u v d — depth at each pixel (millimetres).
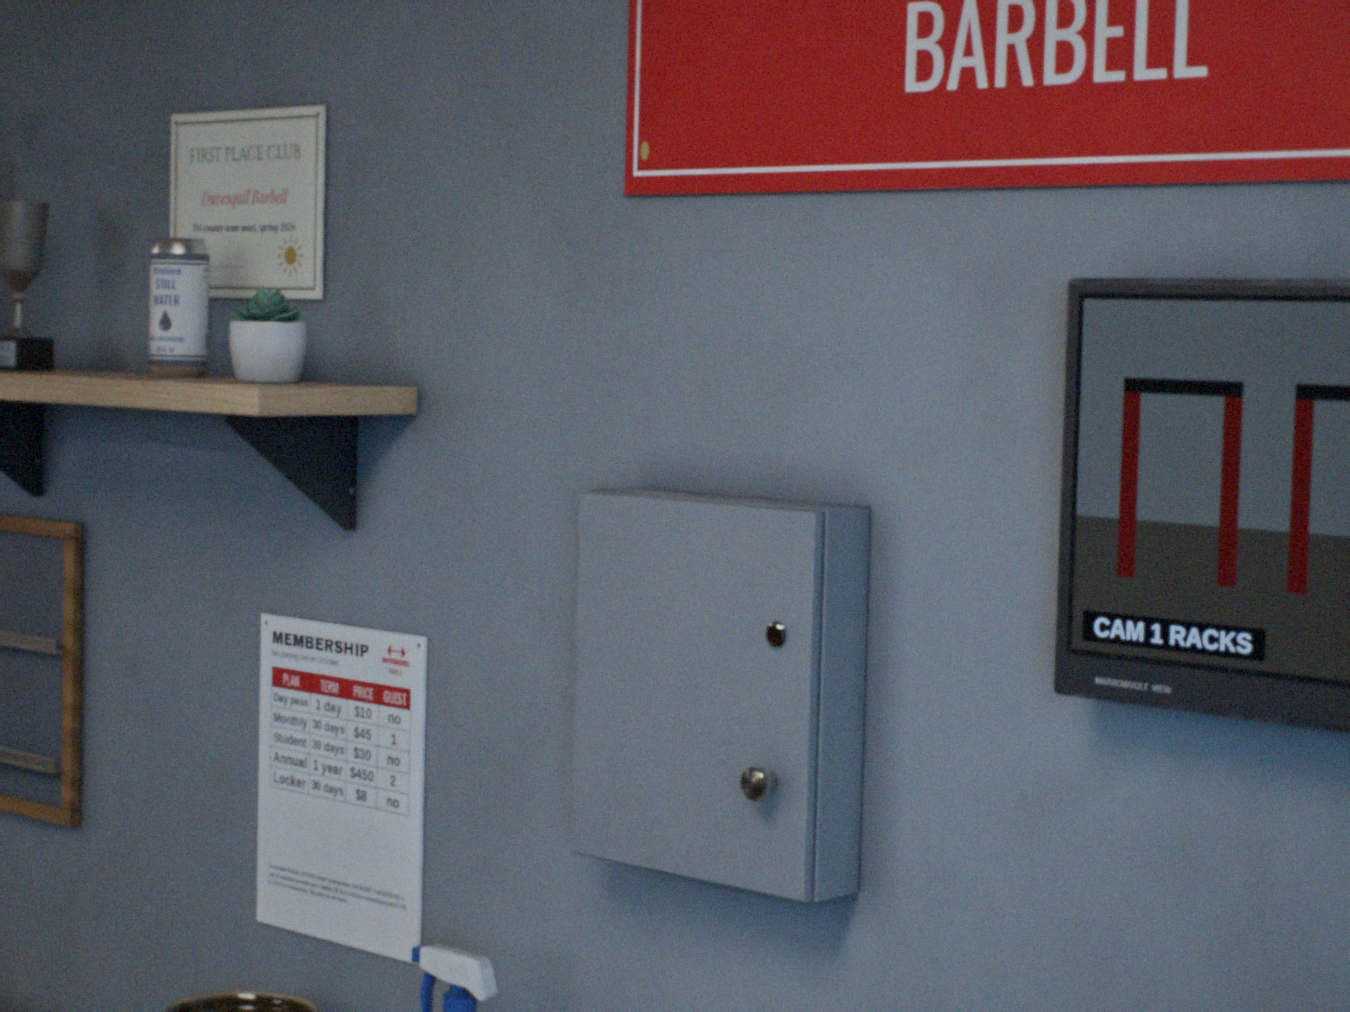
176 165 3062
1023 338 2269
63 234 3229
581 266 2628
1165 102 2160
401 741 2829
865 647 2393
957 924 2337
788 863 2361
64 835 3268
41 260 3096
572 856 2663
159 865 3136
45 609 3256
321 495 2830
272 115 2940
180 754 3101
